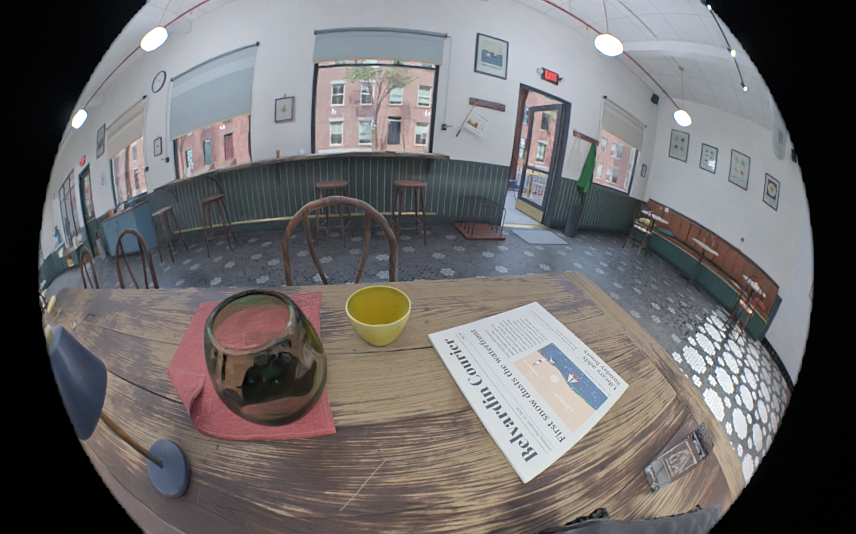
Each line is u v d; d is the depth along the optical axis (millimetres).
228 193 2319
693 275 2199
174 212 2120
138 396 142
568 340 393
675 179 2818
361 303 394
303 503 144
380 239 2641
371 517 147
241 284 1665
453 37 1946
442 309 470
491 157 2878
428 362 353
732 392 555
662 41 857
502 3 1655
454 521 149
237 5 885
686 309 1717
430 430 254
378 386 306
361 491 174
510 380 319
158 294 370
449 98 2390
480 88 2367
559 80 2343
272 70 1717
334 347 359
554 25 1845
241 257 2063
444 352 365
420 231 2939
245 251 2185
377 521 144
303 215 649
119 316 245
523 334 408
